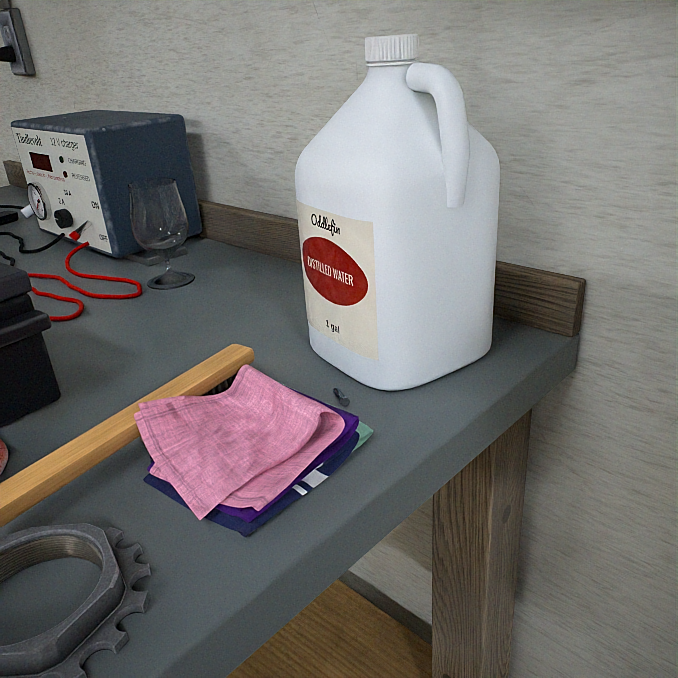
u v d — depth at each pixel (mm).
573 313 618
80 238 983
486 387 556
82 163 882
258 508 406
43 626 354
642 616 725
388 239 491
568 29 547
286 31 776
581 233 607
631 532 693
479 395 545
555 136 590
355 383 577
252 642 375
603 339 632
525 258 660
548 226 628
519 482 711
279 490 420
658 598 700
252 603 365
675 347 584
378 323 526
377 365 545
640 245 572
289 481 426
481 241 539
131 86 1067
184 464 461
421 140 487
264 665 961
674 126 518
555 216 619
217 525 419
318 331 605
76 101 1223
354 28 704
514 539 749
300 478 438
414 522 963
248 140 904
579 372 665
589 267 614
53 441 523
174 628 347
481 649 776
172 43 945
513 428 656
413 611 1055
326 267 553
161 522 425
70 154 898
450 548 744
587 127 566
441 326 546
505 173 640
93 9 1061
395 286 508
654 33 503
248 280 843
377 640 988
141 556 398
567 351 629
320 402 503
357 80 728
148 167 918
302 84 790
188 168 967
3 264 546
